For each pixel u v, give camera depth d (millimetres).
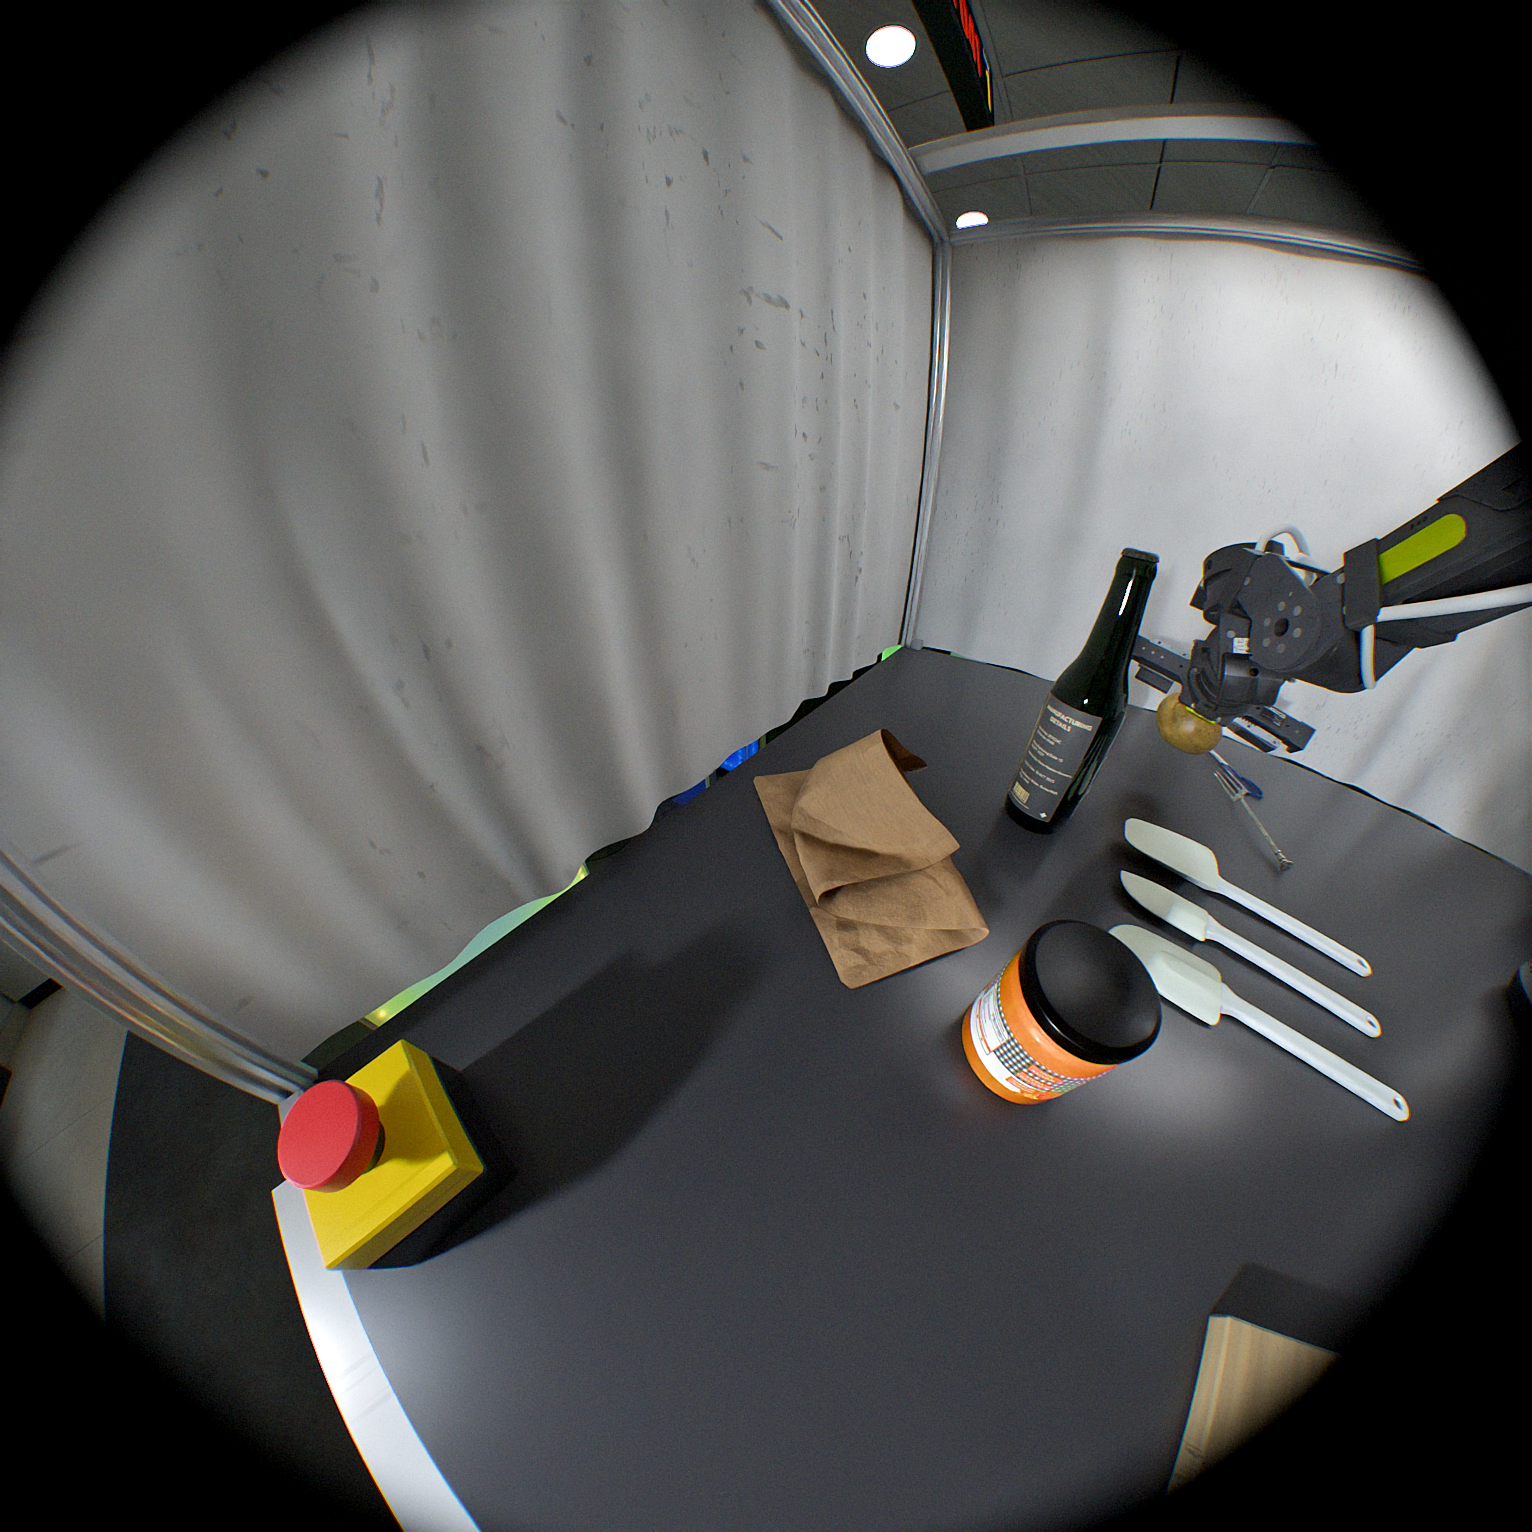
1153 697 481
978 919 219
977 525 559
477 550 164
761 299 209
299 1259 70
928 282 364
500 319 115
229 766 104
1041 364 367
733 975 215
